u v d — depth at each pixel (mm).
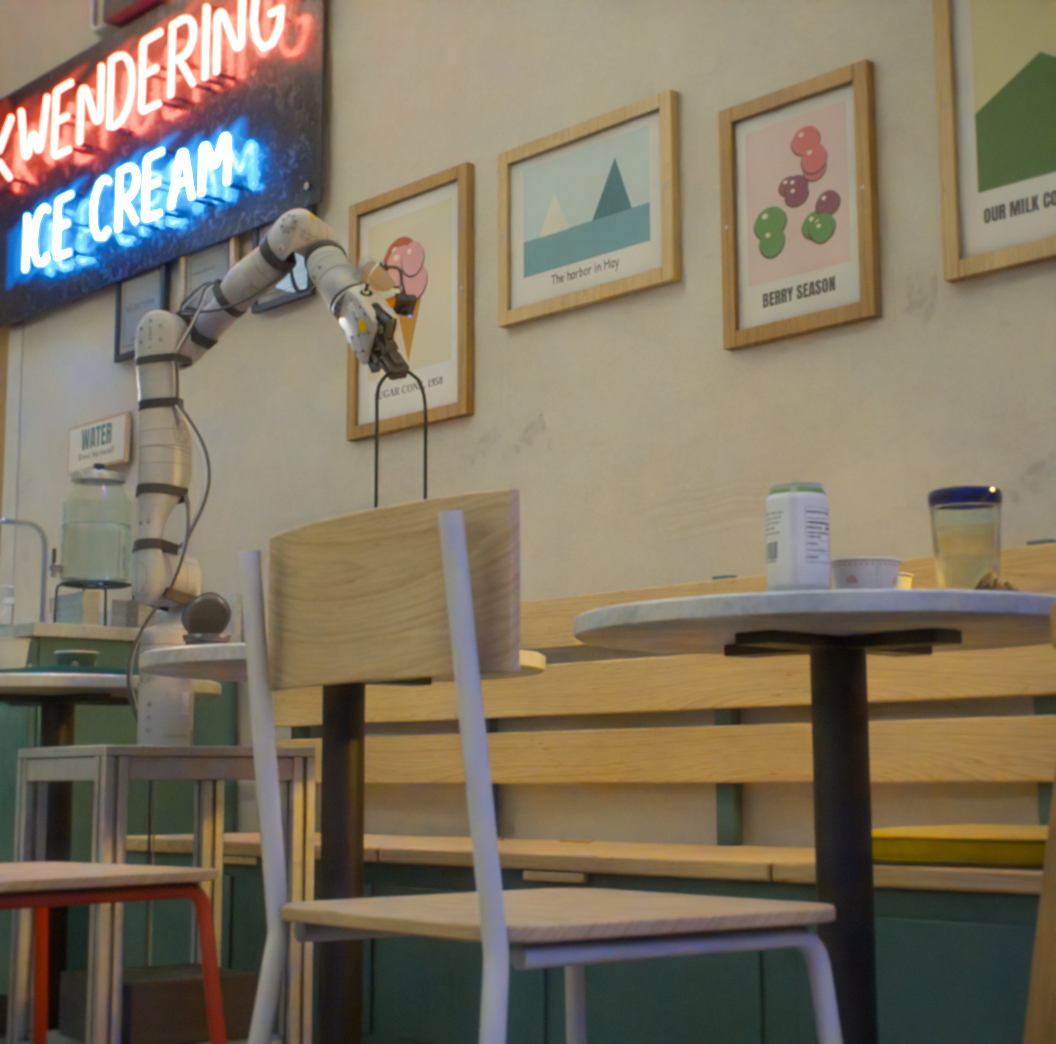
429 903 1710
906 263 3093
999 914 2336
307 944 2971
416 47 4169
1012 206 2934
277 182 4466
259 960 3502
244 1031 2963
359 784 2678
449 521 1464
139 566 3068
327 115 4404
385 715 3905
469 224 3941
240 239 4636
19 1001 3015
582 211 3684
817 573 1878
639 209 3564
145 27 5025
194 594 3087
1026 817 2821
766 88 3367
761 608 1809
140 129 4990
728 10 3457
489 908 1438
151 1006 2875
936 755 2874
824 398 3195
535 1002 2935
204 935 2381
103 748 2814
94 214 5057
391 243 4144
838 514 3147
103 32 5283
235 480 4544
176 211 4764
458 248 3946
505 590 1470
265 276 3087
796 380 3246
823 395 3197
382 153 4225
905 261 3095
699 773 3234
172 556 3087
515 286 3813
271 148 4500
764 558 3260
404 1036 3165
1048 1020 1553
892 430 3081
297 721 4138
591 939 1502
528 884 2983
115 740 4176
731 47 3442
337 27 4410
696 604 1846
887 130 3151
